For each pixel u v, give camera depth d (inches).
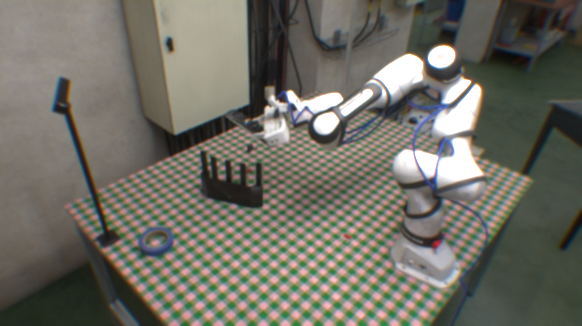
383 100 47.97
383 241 54.29
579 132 89.23
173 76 71.11
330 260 51.31
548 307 82.66
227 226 55.86
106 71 73.70
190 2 67.27
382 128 79.62
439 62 44.39
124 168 85.73
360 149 73.07
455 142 43.16
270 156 70.41
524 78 184.64
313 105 50.51
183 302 45.59
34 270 80.13
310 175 66.15
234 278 48.57
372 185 64.39
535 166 125.36
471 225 57.31
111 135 80.08
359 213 58.81
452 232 56.05
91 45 69.70
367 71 120.83
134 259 50.54
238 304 45.58
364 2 104.32
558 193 114.36
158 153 90.76
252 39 96.96
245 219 57.12
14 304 79.84
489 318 80.24
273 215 57.97
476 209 60.22
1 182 68.30
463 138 43.41
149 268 49.44
